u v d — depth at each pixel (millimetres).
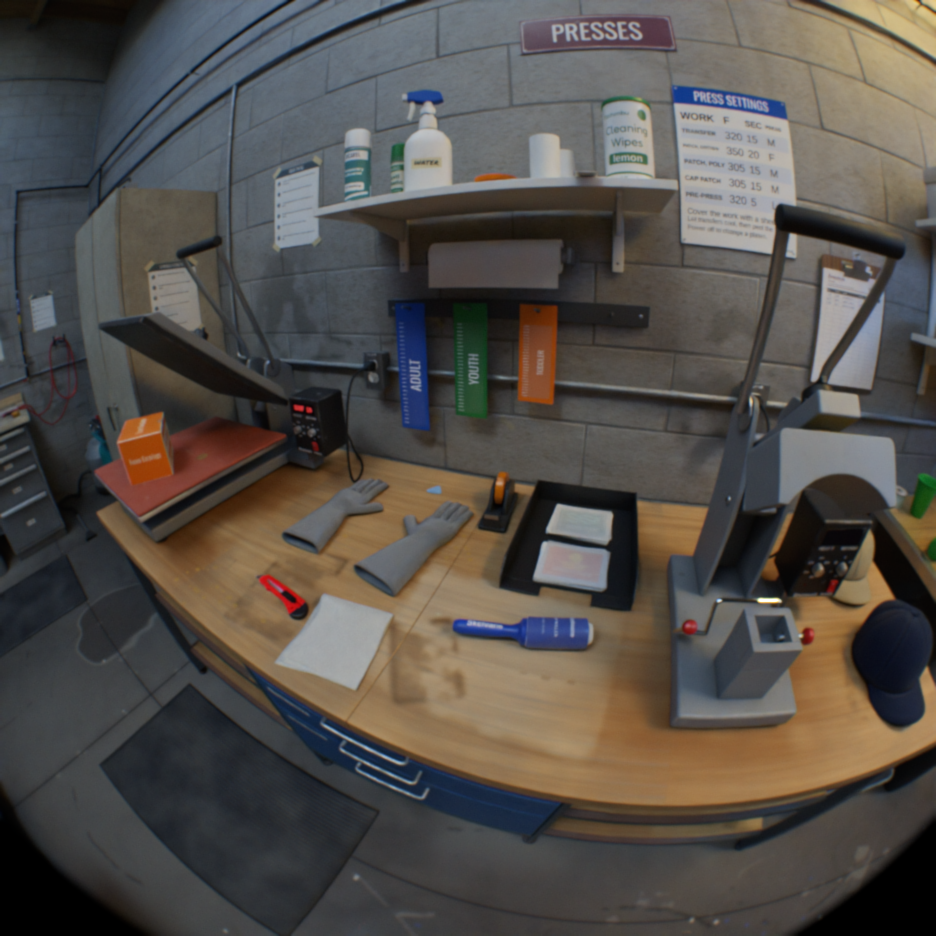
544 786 299
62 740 379
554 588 663
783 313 688
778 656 289
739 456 489
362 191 799
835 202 547
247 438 1002
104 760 432
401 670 490
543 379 916
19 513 1168
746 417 466
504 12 685
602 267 829
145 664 946
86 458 1952
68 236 1745
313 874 373
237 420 1495
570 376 933
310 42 874
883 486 235
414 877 426
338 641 530
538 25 672
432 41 775
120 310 929
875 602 401
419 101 680
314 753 743
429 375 1064
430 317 1027
